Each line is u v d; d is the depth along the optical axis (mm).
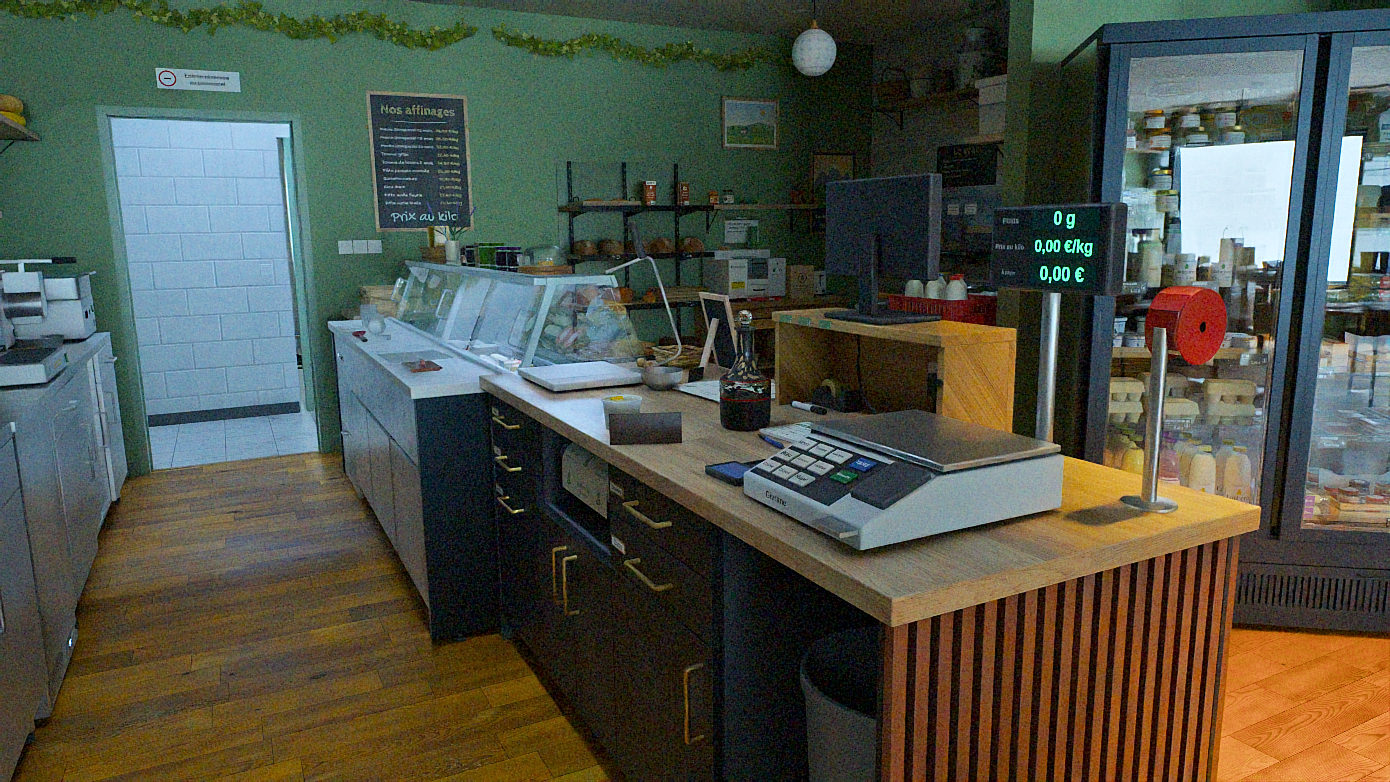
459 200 5950
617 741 2200
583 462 2379
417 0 5628
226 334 6833
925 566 1270
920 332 1888
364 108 5613
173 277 6619
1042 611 1333
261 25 5244
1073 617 1360
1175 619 1479
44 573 2671
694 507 1648
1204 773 1587
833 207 2234
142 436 5329
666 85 6503
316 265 5622
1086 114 3066
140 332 6576
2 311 3901
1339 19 2734
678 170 6633
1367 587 3008
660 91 6489
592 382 2683
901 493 1334
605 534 2335
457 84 5844
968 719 1288
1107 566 1350
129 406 5276
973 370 1885
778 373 2409
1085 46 3109
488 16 5869
